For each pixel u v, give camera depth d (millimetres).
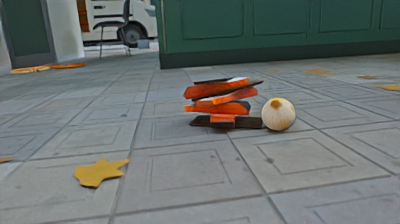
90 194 370
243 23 1830
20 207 345
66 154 504
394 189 335
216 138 544
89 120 727
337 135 522
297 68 1504
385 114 628
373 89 899
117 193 370
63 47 3502
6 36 2261
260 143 508
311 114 663
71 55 3777
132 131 613
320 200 324
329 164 410
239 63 1897
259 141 516
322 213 300
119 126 660
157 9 1732
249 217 302
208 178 392
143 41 6160
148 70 1816
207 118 659
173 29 1778
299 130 560
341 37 1969
